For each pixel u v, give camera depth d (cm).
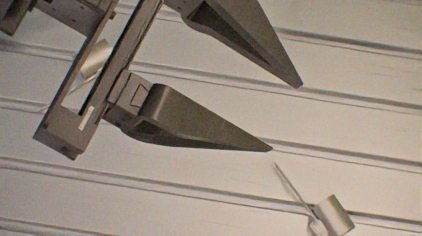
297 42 102.1
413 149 99.5
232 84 101.9
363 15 103.2
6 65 100.2
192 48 101.4
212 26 61.2
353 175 98.5
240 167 98.3
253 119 99.7
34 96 99.4
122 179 98.7
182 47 101.4
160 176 97.7
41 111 98.2
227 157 98.5
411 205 98.0
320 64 101.5
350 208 97.6
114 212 96.6
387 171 98.8
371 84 101.2
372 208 97.7
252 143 58.8
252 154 98.7
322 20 102.8
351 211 97.7
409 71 101.7
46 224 96.1
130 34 56.8
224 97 100.2
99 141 98.4
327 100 101.8
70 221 96.2
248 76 100.9
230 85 101.8
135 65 102.0
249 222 96.9
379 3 103.6
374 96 100.8
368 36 102.6
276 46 59.8
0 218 96.2
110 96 55.8
